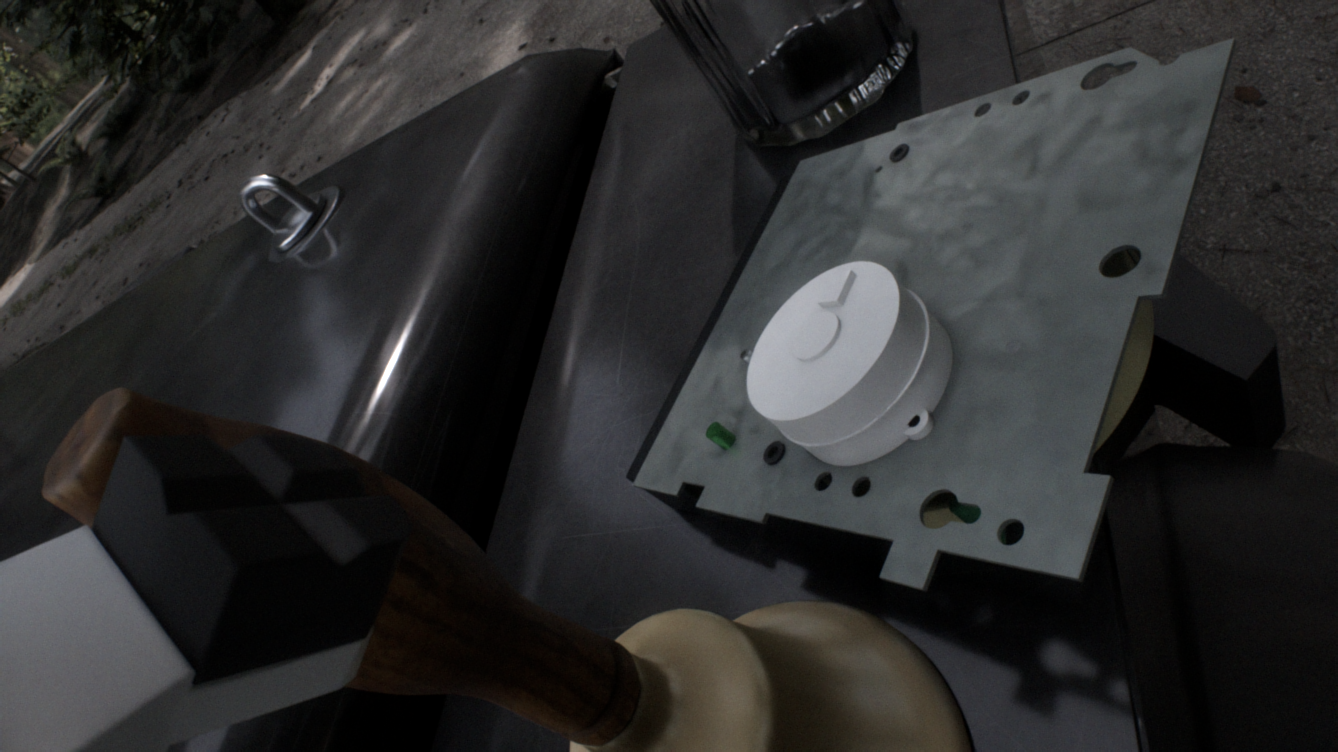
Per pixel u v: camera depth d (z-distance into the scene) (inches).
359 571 2.40
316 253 16.60
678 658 5.66
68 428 19.01
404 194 15.80
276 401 12.90
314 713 9.04
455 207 14.19
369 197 16.97
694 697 5.41
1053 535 4.94
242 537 2.15
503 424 13.50
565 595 9.85
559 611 9.76
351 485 2.76
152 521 2.24
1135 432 12.60
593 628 9.31
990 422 5.81
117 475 2.35
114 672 2.02
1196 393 24.73
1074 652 6.31
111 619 2.14
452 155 15.66
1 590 2.17
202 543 2.11
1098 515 4.79
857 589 7.69
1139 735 5.77
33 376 27.66
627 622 9.07
